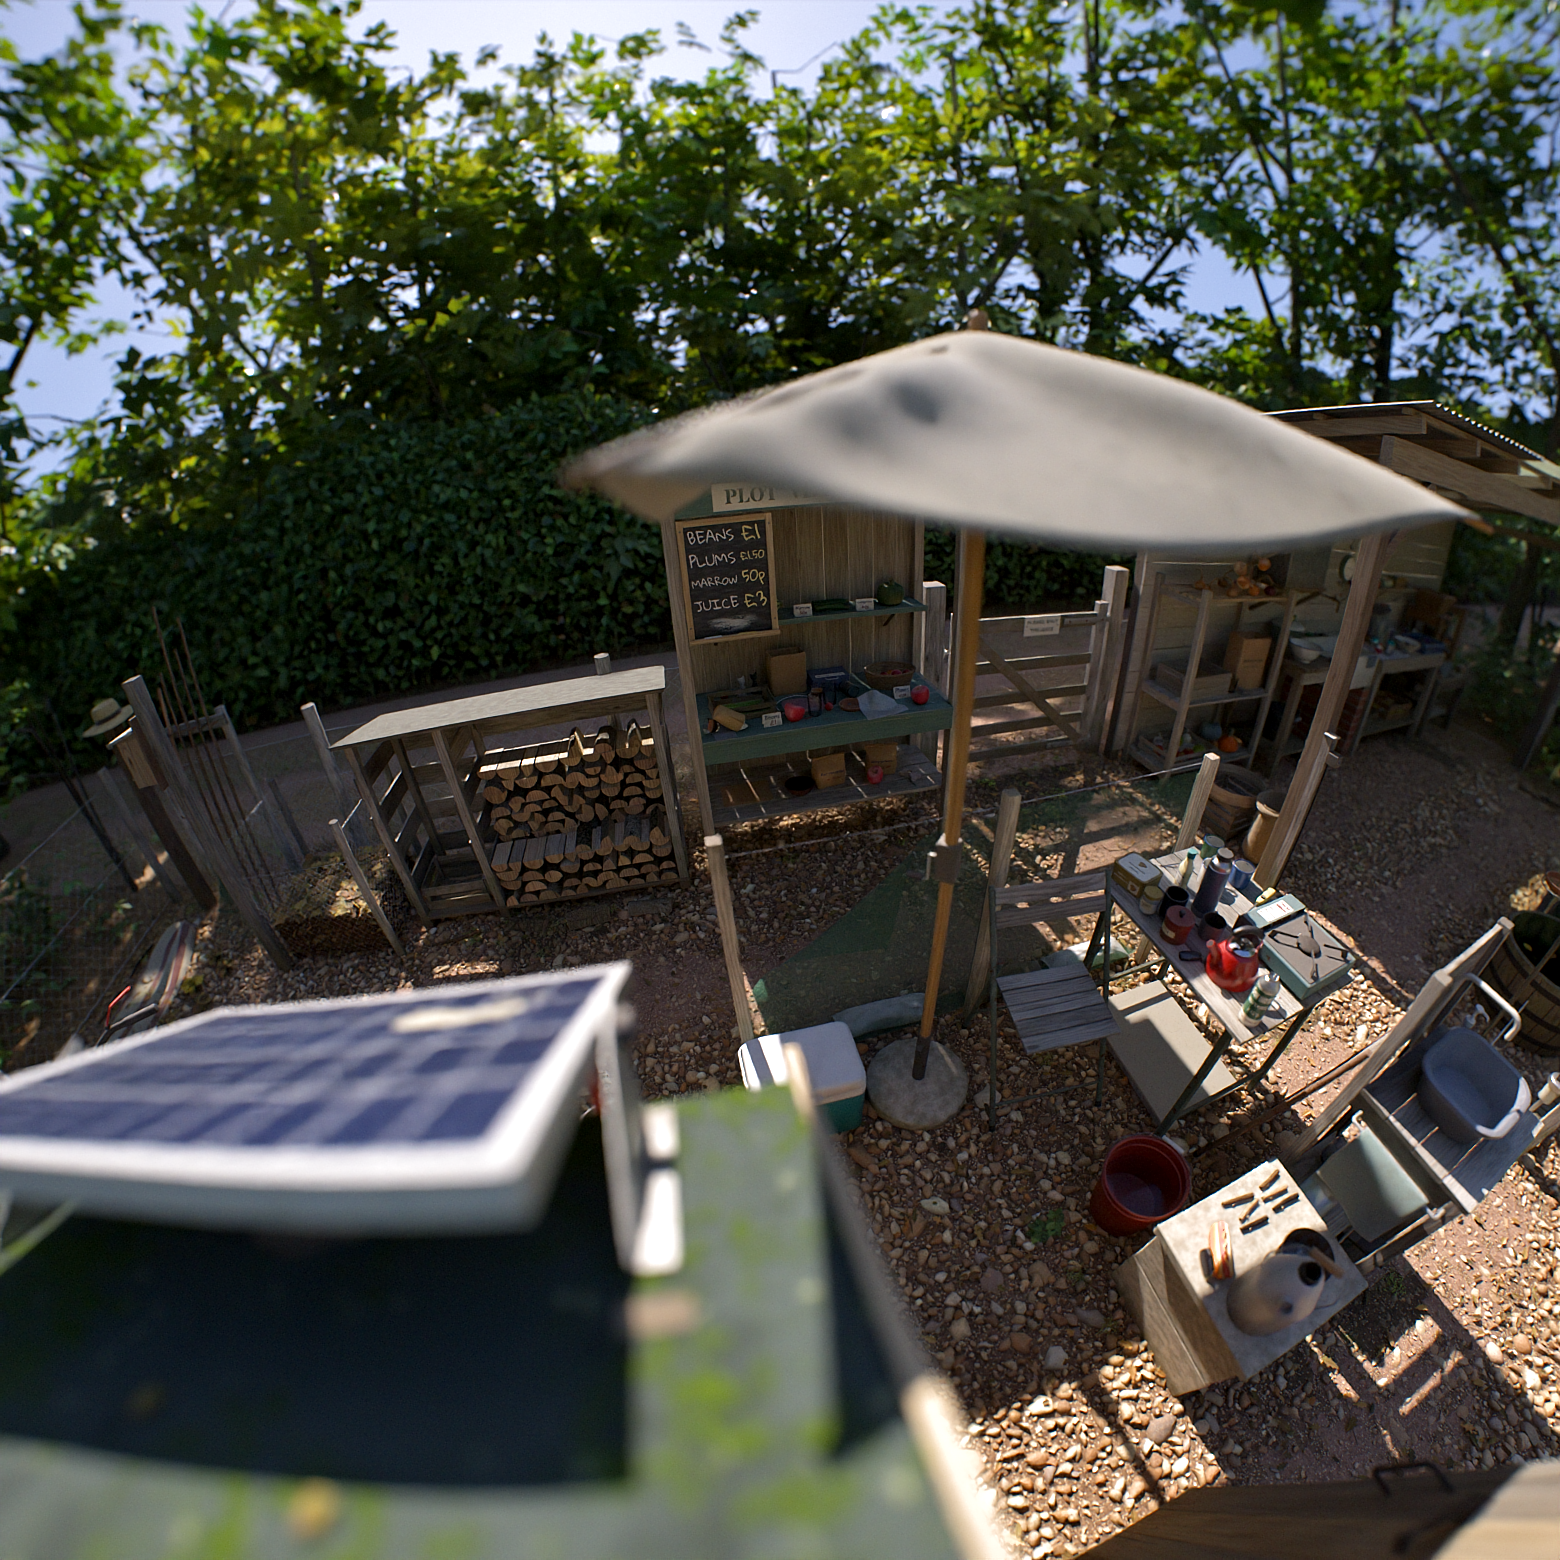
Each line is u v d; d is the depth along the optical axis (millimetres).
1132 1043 2089
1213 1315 951
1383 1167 915
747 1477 201
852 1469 201
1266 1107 1784
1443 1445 680
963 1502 168
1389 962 2204
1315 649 3337
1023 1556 785
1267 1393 976
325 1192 224
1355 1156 988
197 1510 128
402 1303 310
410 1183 234
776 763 3476
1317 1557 348
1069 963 2454
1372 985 2124
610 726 3036
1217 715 3998
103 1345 197
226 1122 282
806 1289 334
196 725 2413
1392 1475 677
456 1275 345
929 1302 1426
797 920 2919
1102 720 3991
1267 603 3659
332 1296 302
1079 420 710
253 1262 314
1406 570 3871
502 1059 421
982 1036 2273
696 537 2235
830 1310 313
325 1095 344
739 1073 2189
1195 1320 1022
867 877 3137
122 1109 280
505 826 2947
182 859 2753
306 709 2710
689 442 419
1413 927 2345
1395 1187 871
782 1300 326
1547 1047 1496
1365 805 3331
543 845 2922
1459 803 3240
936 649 3362
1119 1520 805
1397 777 3599
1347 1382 916
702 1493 192
